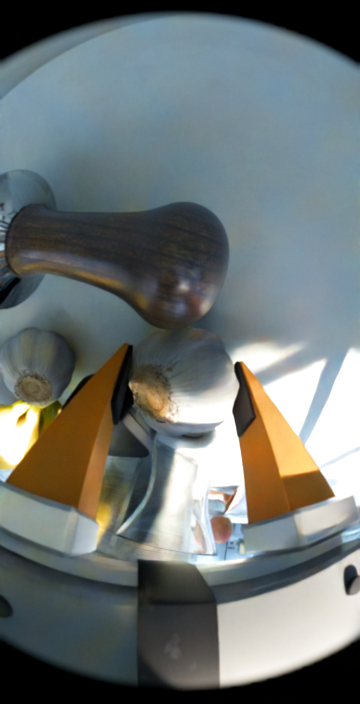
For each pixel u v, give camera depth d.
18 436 0.119
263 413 0.067
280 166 0.051
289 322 0.088
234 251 0.075
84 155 0.058
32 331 0.099
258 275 0.079
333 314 0.079
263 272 0.078
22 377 0.090
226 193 0.062
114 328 0.110
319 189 0.051
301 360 0.098
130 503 0.128
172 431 0.082
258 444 0.063
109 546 0.097
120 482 0.144
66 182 0.066
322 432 0.128
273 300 0.084
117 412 0.069
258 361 0.104
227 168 0.056
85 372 0.137
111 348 0.119
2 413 0.111
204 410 0.070
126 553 0.094
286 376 0.105
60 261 0.053
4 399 0.220
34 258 0.052
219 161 0.055
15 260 0.051
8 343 0.092
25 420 0.131
